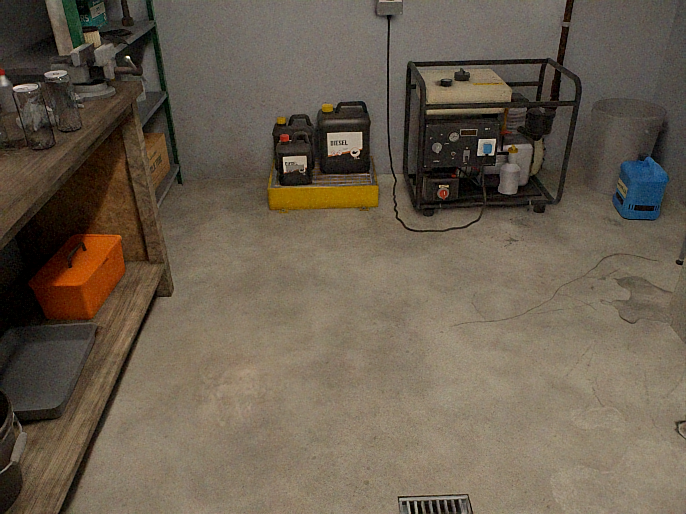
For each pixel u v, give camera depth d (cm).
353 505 161.8
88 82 189.6
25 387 179.6
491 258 273.4
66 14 207.1
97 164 221.4
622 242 284.2
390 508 160.8
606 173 324.7
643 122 303.9
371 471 171.4
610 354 214.0
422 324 231.2
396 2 303.5
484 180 310.8
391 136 349.1
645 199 297.0
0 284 226.1
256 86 331.3
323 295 249.7
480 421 187.3
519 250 279.3
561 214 310.9
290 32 317.0
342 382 203.8
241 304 245.0
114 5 307.2
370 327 230.1
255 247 286.1
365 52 323.7
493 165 293.6
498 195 311.9
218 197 336.5
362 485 167.4
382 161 357.1
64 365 188.0
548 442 179.6
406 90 324.4
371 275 262.6
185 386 203.4
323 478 169.6
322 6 310.8
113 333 202.2
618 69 333.0
